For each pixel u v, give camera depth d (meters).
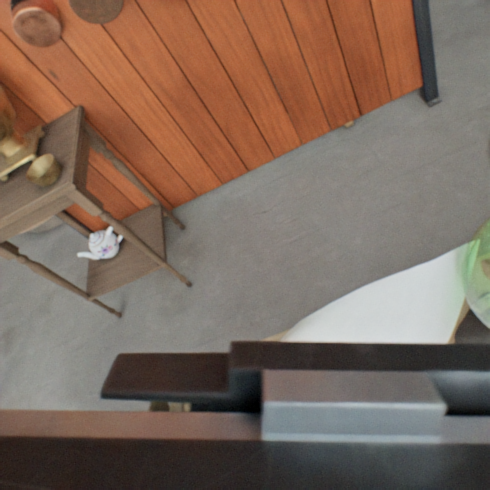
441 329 0.298
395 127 1.649
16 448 0.050
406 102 1.694
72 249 2.175
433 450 0.050
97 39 1.242
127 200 1.753
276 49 1.366
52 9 1.105
